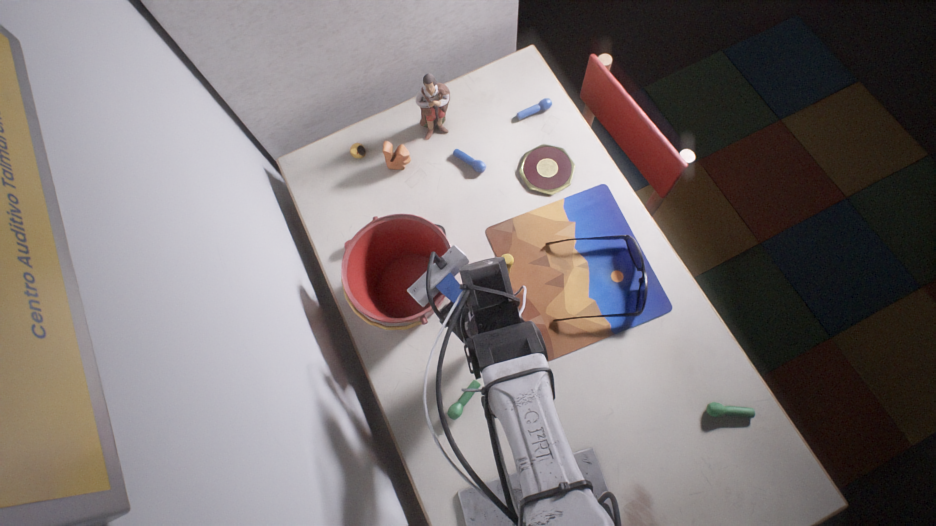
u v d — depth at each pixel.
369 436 0.785
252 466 0.395
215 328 0.447
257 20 0.755
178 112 0.633
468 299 0.588
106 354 0.294
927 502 1.181
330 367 0.756
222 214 0.611
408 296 0.852
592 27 1.677
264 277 0.653
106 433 0.247
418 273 0.865
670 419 0.773
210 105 0.805
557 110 0.962
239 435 0.398
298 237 0.981
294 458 0.478
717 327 0.815
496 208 0.902
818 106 1.533
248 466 0.389
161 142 0.531
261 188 0.875
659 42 1.644
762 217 1.425
